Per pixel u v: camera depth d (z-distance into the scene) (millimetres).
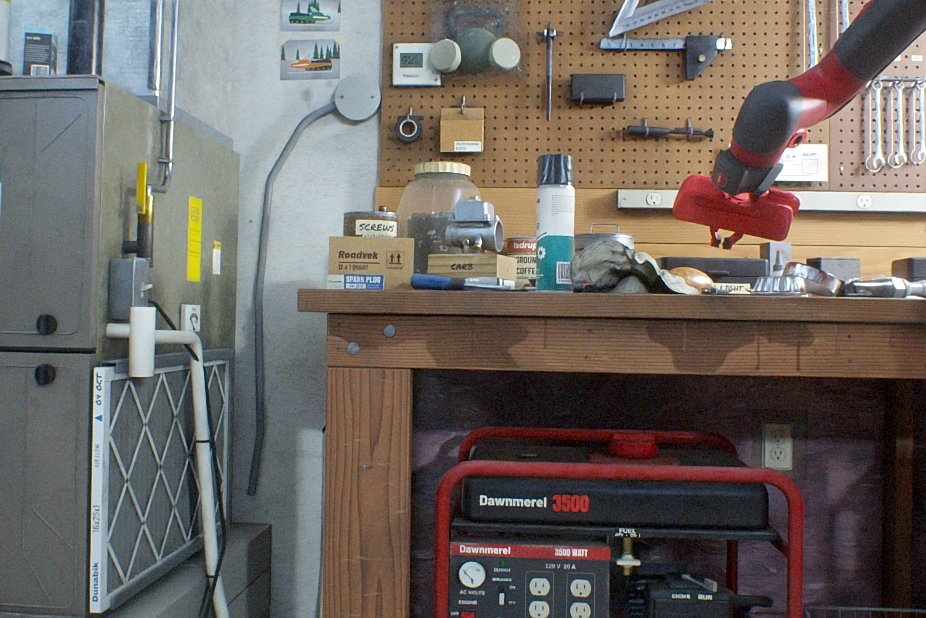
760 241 2163
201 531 1960
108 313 1552
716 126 2177
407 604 1515
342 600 1513
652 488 1605
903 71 2149
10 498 1493
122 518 1567
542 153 2204
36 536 1488
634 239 2063
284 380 2259
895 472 2065
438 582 1561
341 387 1522
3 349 1501
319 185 2266
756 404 2174
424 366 1514
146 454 1660
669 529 1600
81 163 1499
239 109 2285
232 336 2206
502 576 1588
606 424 2192
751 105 1458
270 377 2261
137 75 1789
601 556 1577
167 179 1730
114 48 1794
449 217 1806
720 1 2184
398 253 1643
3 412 1497
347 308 1504
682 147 2181
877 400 2138
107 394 1497
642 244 2183
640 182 2186
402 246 1644
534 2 2215
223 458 2079
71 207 1498
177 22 1762
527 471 1555
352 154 2262
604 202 2191
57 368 1493
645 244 2182
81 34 1603
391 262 1640
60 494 1487
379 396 1517
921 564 2133
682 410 2181
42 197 1502
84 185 1496
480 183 2213
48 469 1489
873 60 1424
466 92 2221
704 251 2172
